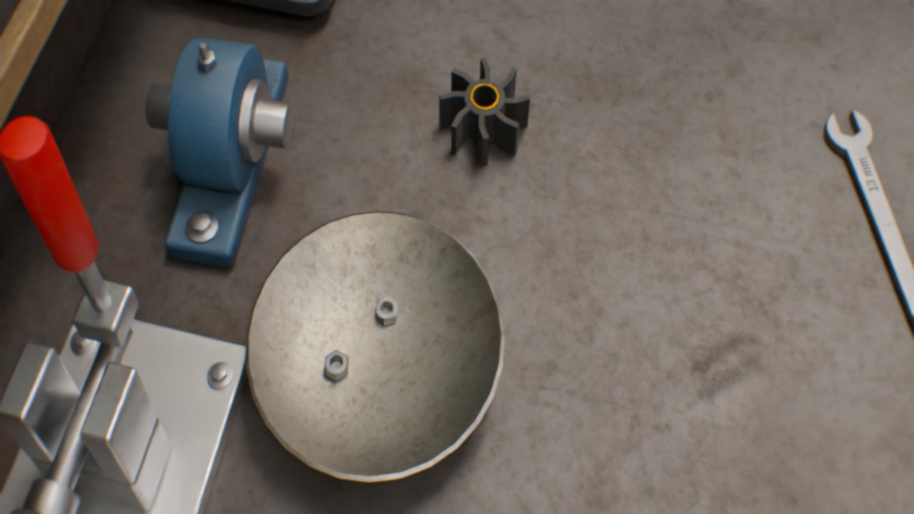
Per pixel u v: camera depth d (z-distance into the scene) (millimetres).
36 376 473
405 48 697
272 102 603
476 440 554
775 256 613
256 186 634
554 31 705
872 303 597
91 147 655
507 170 645
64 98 671
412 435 535
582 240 619
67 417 505
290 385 547
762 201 634
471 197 635
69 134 660
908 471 546
